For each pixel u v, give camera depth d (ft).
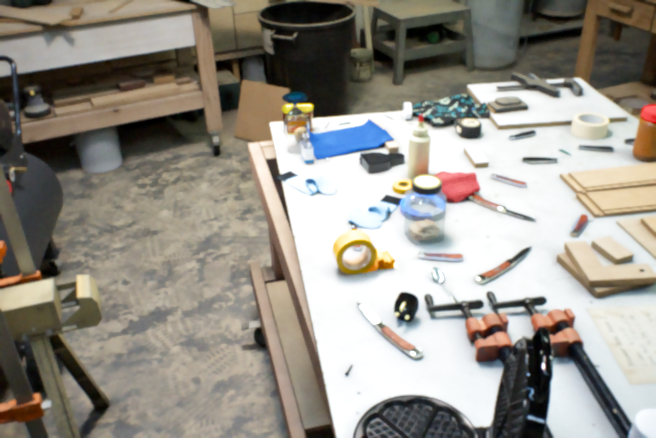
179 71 12.354
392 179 6.151
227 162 11.917
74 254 9.512
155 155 12.242
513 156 6.492
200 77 11.428
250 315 8.249
